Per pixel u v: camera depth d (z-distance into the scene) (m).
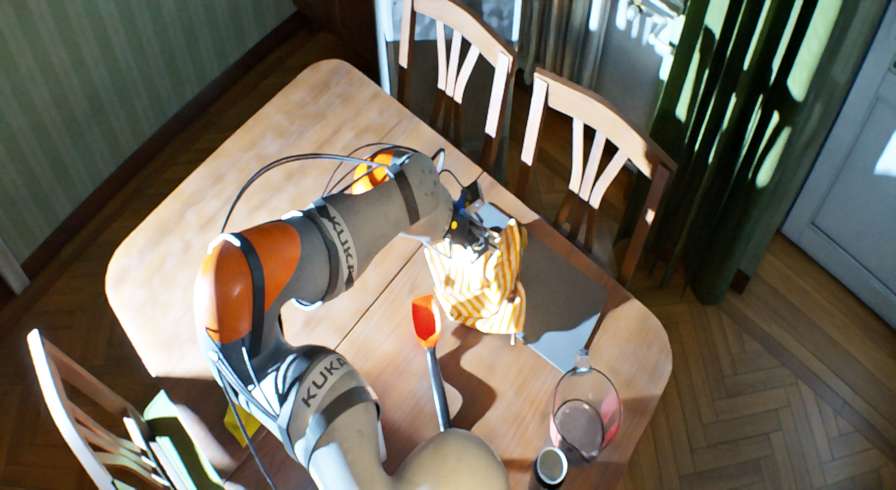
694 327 2.211
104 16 2.118
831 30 1.340
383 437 1.218
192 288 1.390
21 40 1.847
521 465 1.190
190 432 1.207
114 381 2.059
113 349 2.127
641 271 2.289
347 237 0.992
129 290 1.382
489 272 1.337
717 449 1.961
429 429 1.229
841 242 2.229
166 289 1.386
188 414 1.227
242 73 2.888
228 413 1.209
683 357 2.147
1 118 1.892
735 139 1.862
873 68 1.780
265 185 1.553
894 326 2.165
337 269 0.972
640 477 1.921
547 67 2.493
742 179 1.837
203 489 1.412
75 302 2.227
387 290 1.397
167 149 2.657
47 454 1.892
